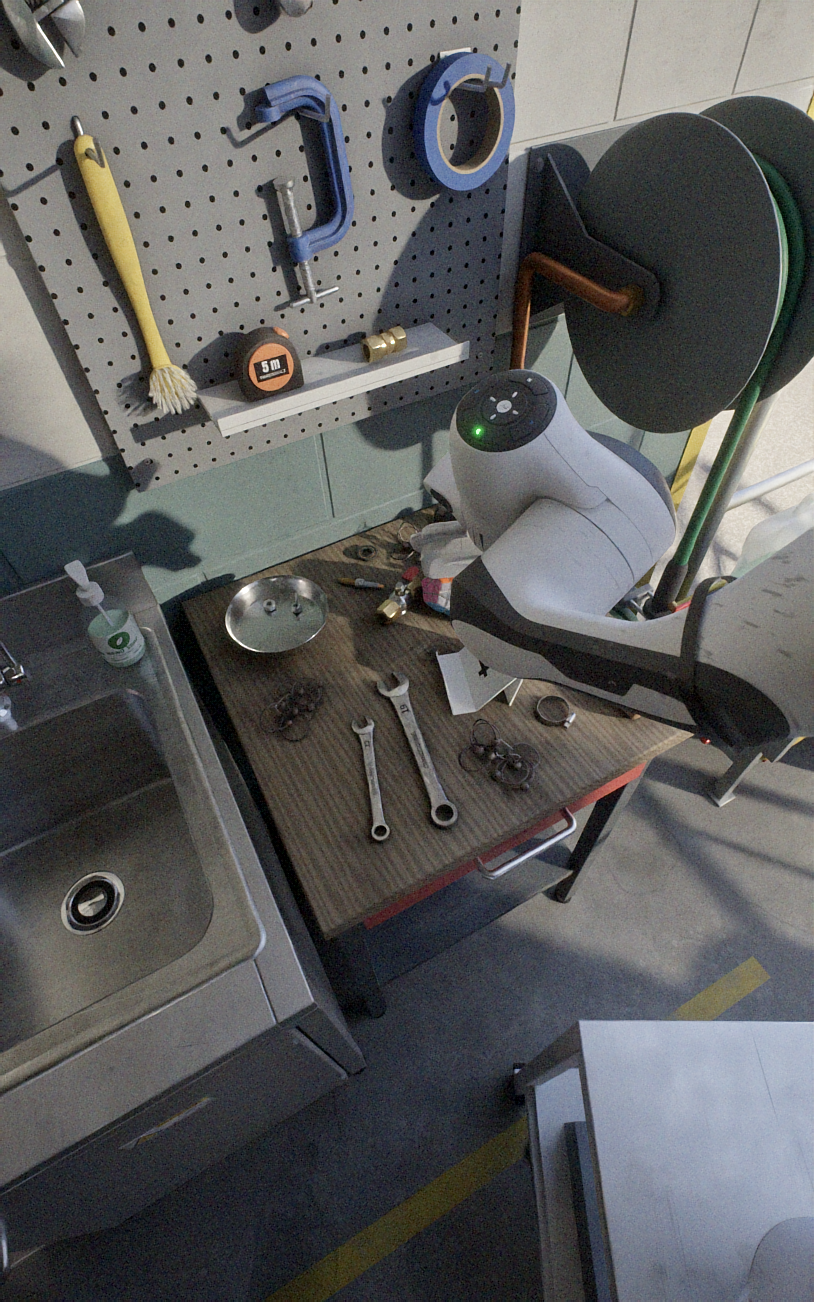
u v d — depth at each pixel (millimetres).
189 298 685
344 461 963
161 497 860
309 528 1026
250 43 566
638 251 740
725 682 285
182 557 944
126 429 750
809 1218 602
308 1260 1141
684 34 765
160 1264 1147
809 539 278
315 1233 1163
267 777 796
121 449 763
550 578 423
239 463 880
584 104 766
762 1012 1347
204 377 751
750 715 284
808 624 260
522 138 759
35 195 568
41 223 583
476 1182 1197
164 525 892
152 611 956
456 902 1304
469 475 457
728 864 1543
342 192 663
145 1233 1174
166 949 872
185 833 975
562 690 857
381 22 600
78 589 802
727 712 291
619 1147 643
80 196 583
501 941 1458
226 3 541
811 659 261
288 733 835
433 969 1428
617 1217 610
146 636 920
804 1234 576
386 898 700
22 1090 586
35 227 583
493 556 447
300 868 723
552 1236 987
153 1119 680
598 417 1168
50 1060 596
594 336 856
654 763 1719
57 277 617
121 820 993
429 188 724
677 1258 591
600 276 780
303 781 791
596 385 890
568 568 423
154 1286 1129
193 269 667
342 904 696
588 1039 702
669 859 1557
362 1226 1166
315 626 933
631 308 732
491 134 692
